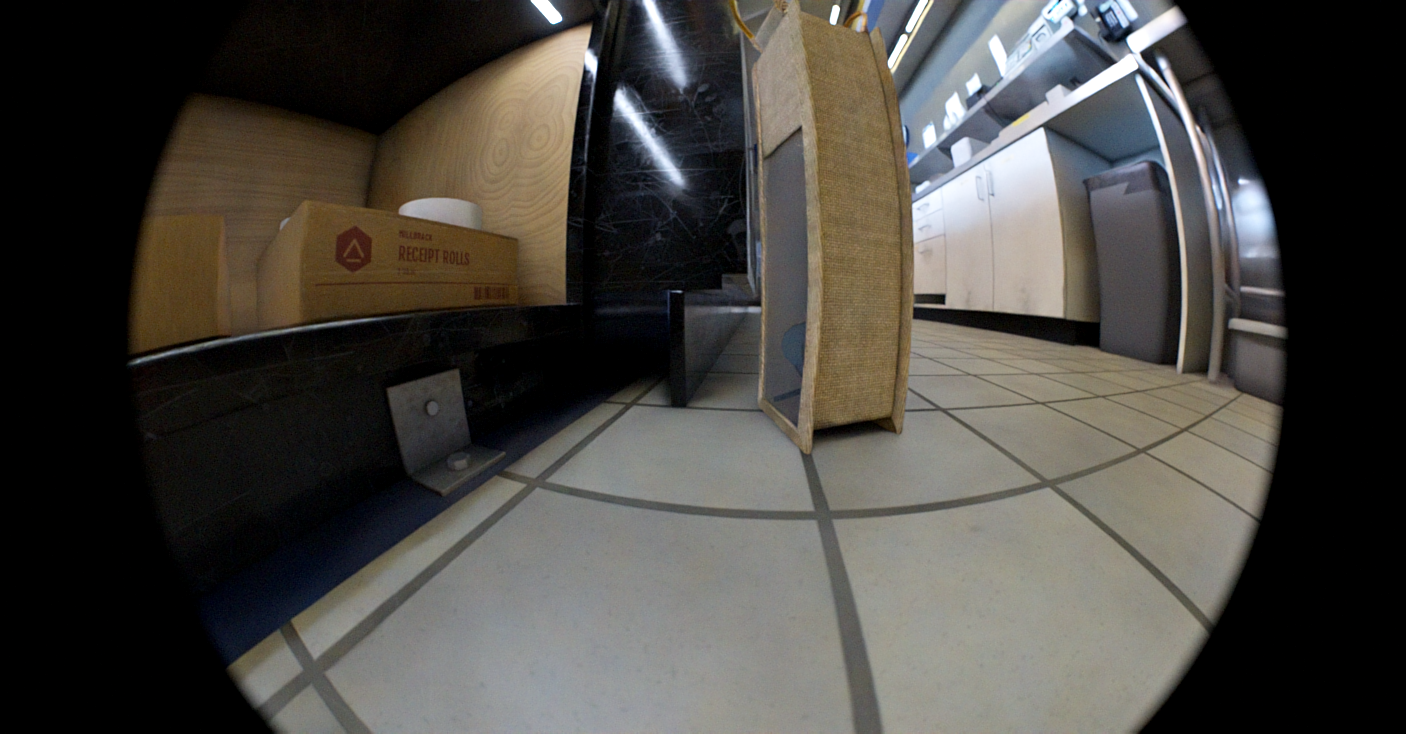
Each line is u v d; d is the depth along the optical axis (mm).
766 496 157
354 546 70
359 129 251
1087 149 547
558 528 124
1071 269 670
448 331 135
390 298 126
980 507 117
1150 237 292
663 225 281
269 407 51
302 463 66
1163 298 279
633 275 292
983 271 1207
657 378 418
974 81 1339
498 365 229
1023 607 53
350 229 92
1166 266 251
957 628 58
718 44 244
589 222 276
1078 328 941
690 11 239
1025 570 68
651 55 255
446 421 170
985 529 100
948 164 1919
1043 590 54
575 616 78
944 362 498
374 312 116
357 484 97
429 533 99
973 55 1213
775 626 78
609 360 547
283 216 163
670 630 77
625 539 122
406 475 134
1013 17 654
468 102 265
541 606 79
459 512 120
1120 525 54
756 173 1300
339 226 85
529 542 111
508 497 142
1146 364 334
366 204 317
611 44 253
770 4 318
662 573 104
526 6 180
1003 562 77
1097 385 263
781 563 108
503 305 235
